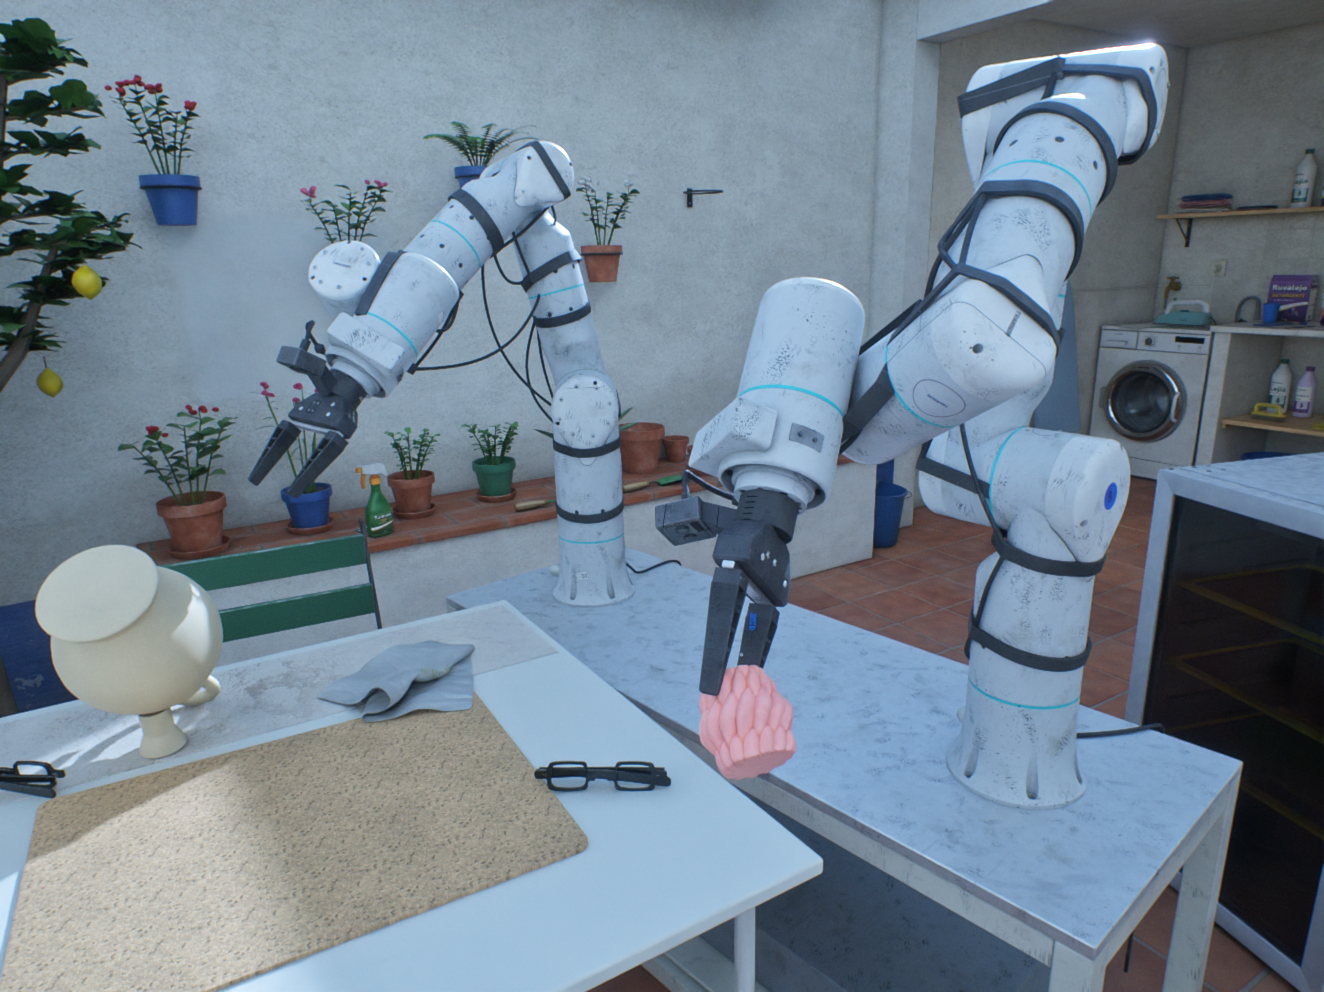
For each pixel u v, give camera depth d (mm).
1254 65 4600
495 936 741
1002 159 778
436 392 3017
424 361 2972
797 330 742
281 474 2807
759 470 714
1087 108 780
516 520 2791
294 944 732
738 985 888
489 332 3071
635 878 806
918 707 1216
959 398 680
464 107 2857
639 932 741
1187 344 4583
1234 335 4404
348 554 1655
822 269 3810
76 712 1133
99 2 2304
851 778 1055
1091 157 761
